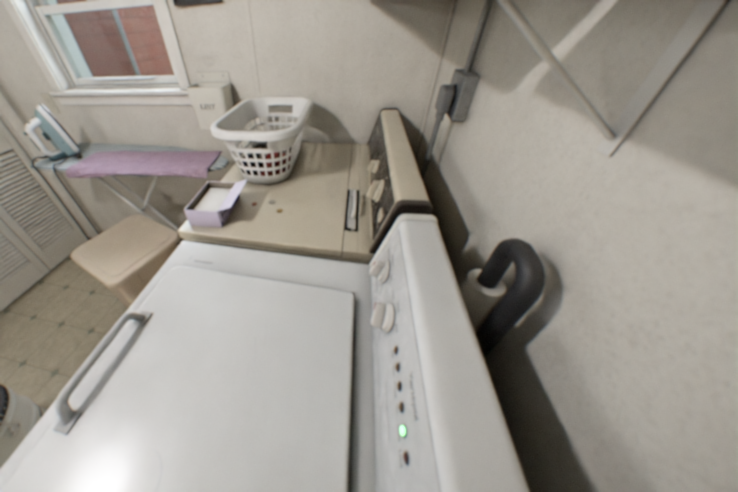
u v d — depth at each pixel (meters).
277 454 0.359
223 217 0.804
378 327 0.441
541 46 0.271
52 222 1.904
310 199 0.895
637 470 0.259
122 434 0.387
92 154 1.425
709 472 0.210
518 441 0.422
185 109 1.376
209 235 0.779
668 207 0.252
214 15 1.084
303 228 0.774
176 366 0.460
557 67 0.278
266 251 0.764
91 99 1.456
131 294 1.258
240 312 0.538
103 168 1.266
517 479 0.229
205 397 0.419
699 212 0.230
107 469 0.357
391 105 1.140
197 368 0.455
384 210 0.659
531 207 0.440
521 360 0.432
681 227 0.241
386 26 0.979
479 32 0.650
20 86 1.526
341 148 1.222
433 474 0.251
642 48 0.288
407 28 0.969
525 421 0.411
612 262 0.300
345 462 0.349
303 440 0.369
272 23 1.055
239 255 0.700
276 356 0.463
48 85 1.478
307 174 1.039
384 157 0.822
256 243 0.753
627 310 0.280
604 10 0.338
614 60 0.319
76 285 1.809
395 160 0.736
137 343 0.498
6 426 0.881
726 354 0.207
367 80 1.102
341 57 1.073
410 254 0.452
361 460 0.365
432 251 0.450
